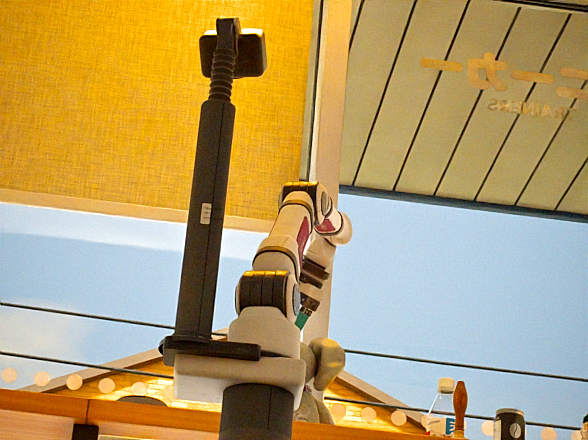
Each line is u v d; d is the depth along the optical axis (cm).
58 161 304.3
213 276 208.6
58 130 307.4
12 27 316.7
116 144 307.5
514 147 505.2
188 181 305.8
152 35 319.9
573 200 537.0
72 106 310.1
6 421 233.2
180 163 307.4
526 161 513.5
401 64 463.3
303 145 515.3
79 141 306.8
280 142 312.3
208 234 210.4
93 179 303.5
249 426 200.3
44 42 316.1
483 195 538.9
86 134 307.7
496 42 448.1
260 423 200.5
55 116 308.7
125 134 308.8
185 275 208.2
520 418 250.5
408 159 518.6
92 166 304.7
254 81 318.0
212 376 202.3
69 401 229.5
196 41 320.6
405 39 450.4
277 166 309.7
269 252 217.2
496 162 515.7
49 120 308.1
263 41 230.7
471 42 449.1
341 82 312.5
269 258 216.3
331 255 266.2
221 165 215.7
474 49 452.4
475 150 509.2
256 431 200.0
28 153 304.3
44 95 310.5
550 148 504.0
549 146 503.7
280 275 211.1
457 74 466.1
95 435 230.8
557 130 495.2
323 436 231.9
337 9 320.3
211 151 216.1
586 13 347.0
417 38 449.4
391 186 538.0
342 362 251.6
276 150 311.3
